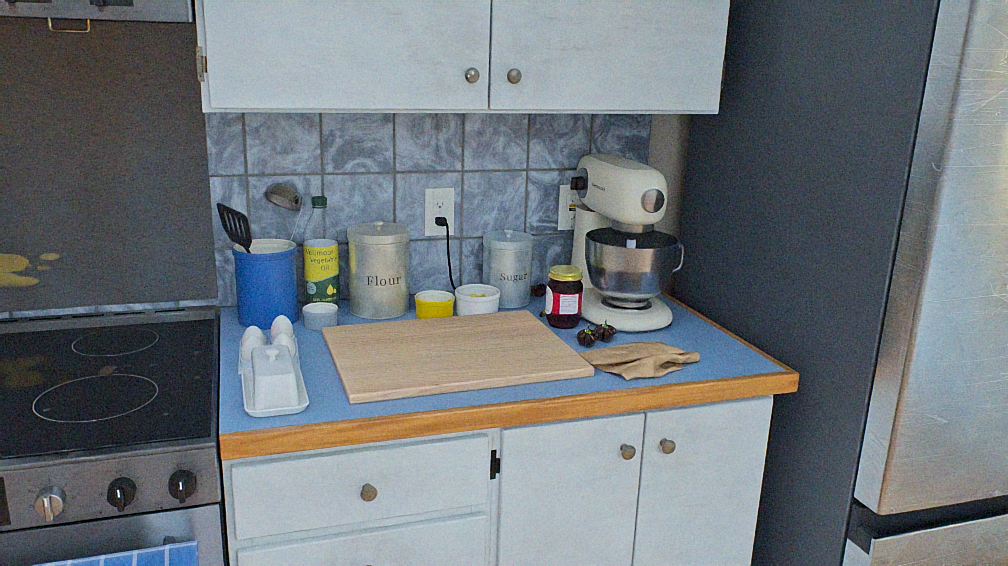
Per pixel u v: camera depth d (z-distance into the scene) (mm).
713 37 1695
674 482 1603
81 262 1728
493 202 1982
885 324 1442
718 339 1759
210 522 1295
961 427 1478
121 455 1221
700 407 1572
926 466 1482
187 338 1665
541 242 2052
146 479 1243
